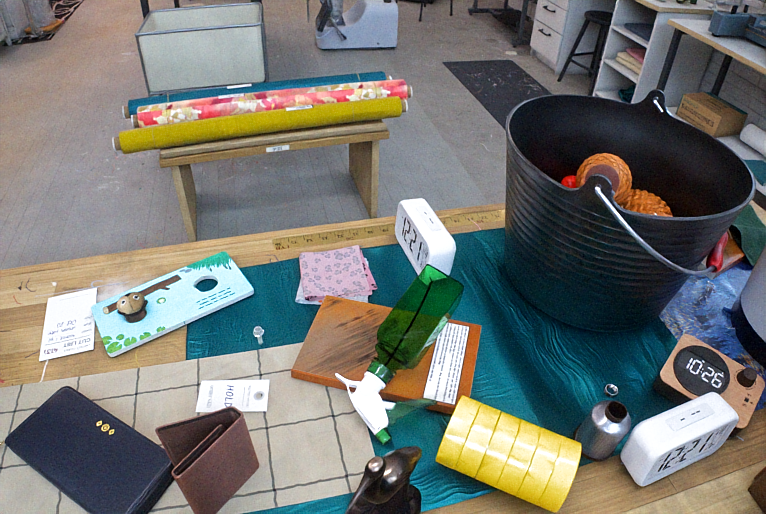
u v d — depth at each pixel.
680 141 0.756
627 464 0.549
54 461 0.517
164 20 2.707
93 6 5.373
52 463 0.515
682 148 0.755
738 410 0.590
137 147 1.939
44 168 2.744
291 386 0.640
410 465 0.456
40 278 0.767
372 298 0.761
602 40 3.450
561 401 0.635
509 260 0.762
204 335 0.696
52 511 0.500
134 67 3.894
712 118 2.706
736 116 2.693
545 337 0.714
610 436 0.536
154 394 0.621
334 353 0.658
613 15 3.199
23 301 0.728
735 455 0.577
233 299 0.735
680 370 0.629
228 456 0.491
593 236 0.590
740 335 0.708
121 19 4.935
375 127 2.132
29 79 3.753
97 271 0.784
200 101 2.083
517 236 0.704
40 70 3.894
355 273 0.787
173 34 2.397
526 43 4.423
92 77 3.751
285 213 2.470
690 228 0.550
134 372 0.644
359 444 0.584
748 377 0.599
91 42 4.397
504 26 4.917
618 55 3.328
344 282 0.772
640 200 0.759
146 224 2.378
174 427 0.477
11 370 0.634
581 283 0.649
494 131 3.181
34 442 0.531
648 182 0.810
